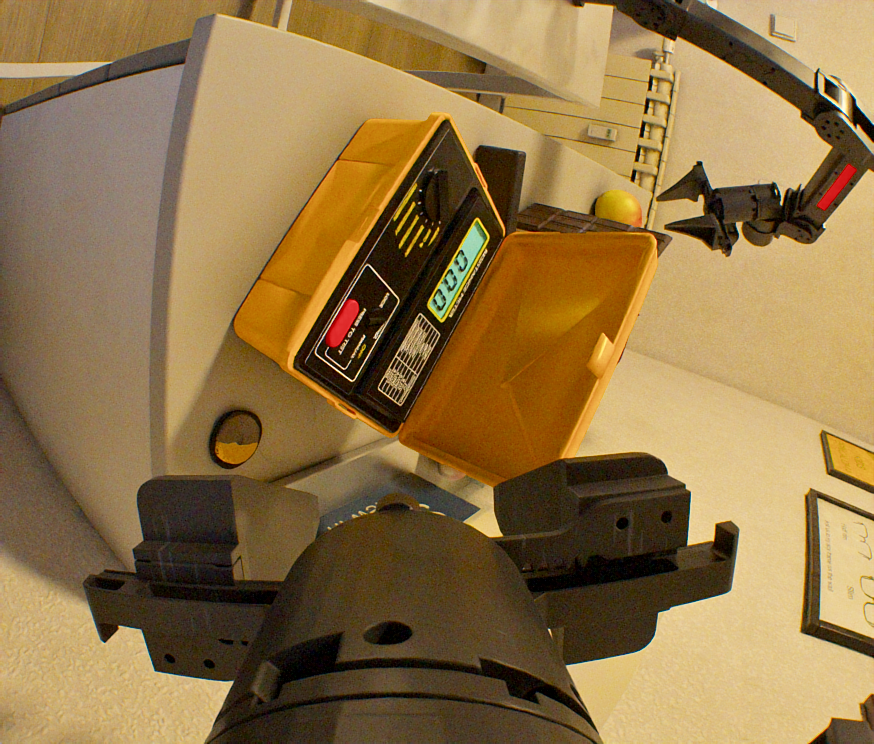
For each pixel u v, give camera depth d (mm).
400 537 97
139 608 115
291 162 344
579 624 120
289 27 1180
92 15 760
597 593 120
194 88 268
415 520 107
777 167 1404
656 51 1541
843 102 463
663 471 140
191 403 343
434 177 354
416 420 432
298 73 319
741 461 1034
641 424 1136
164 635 122
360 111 375
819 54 1202
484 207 414
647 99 1535
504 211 512
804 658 464
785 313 1476
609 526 126
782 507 854
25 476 530
